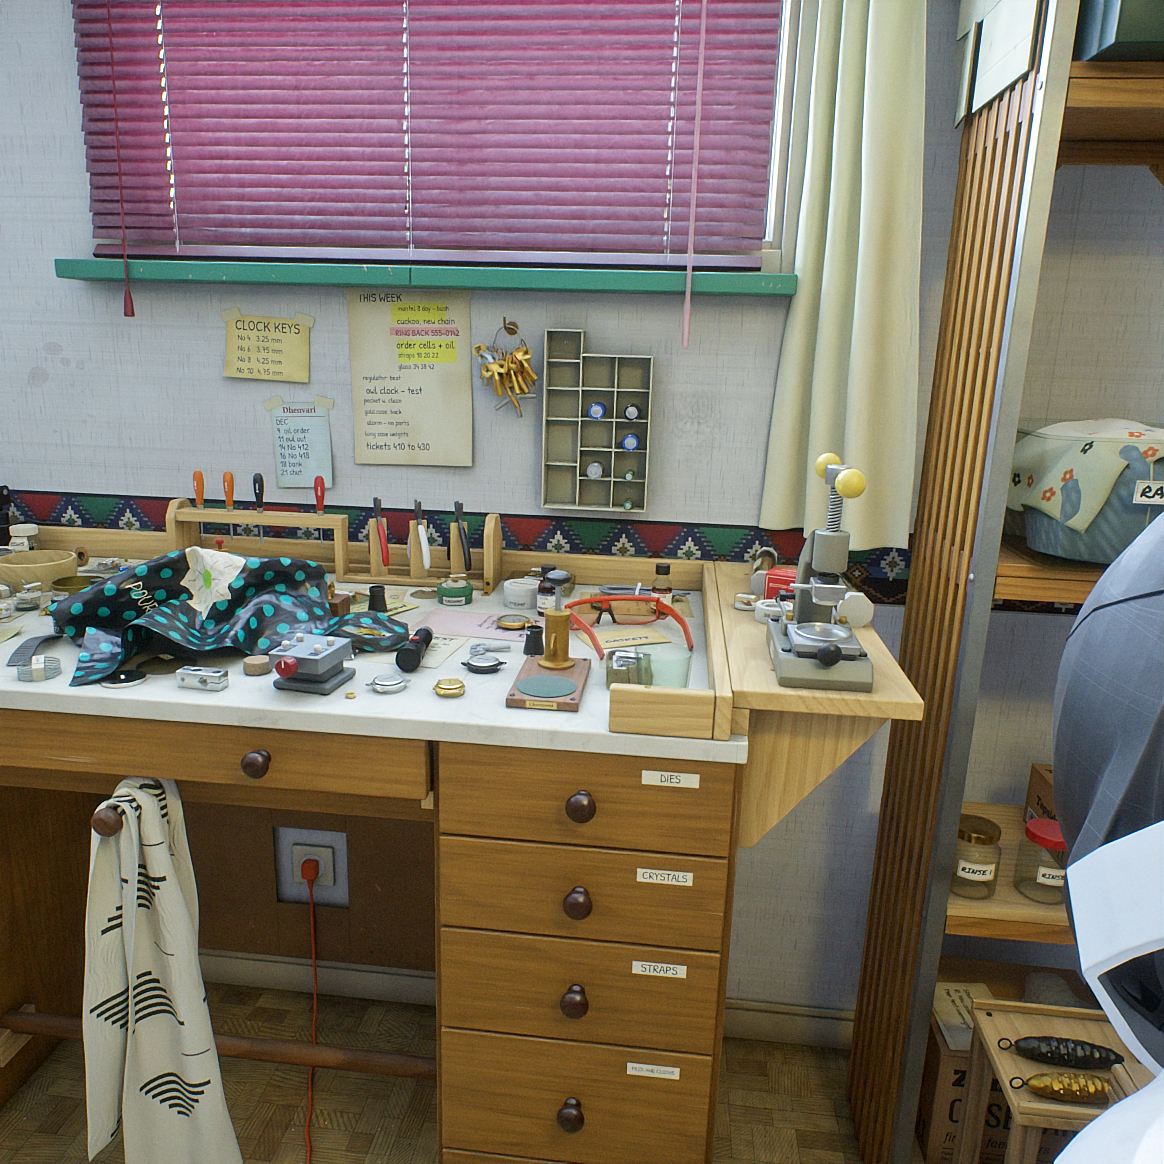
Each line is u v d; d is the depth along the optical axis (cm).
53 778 115.8
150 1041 116.6
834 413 142.3
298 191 147.3
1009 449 108.1
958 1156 128.4
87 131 148.4
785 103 140.6
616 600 136.1
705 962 104.3
